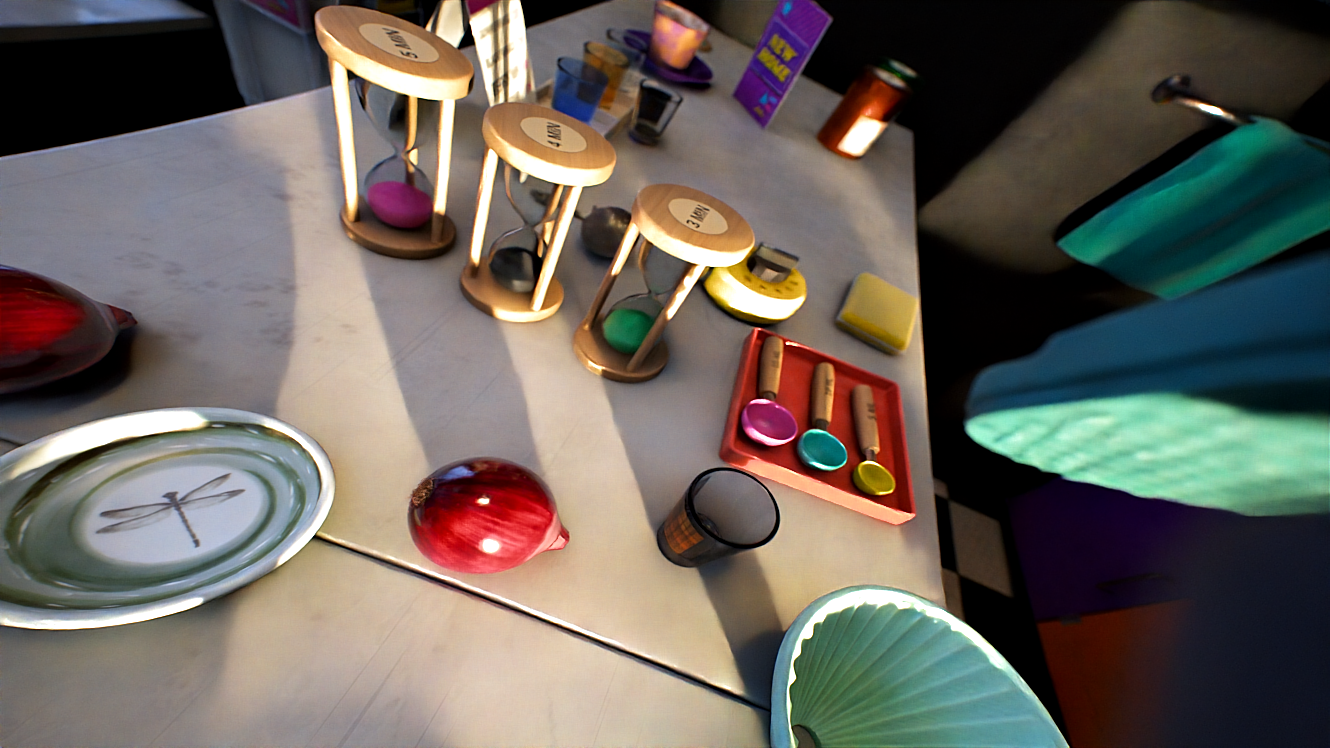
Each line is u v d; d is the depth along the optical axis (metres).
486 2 0.400
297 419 0.270
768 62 0.781
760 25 1.035
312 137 0.416
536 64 0.653
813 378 0.428
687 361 0.404
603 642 0.253
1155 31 0.932
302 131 0.416
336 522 0.246
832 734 0.252
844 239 0.652
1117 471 0.082
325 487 0.231
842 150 0.840
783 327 0.481
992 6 0.947
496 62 0.423
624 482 0.313
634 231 0.303
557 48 0.707
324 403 0.280
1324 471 0.061
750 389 0.403
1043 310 1.306
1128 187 1.086
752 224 0.592
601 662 0.246
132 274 0.292
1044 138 1.057
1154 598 1.266
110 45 1.080
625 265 0.456
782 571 0.312
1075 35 0.951
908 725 0.239
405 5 1.007
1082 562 1.439
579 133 0.301
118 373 0.257
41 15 1.009
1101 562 1.400
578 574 0.268
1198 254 1.075
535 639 0.243
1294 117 0.977
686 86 0.798
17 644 0.194
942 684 0.235
